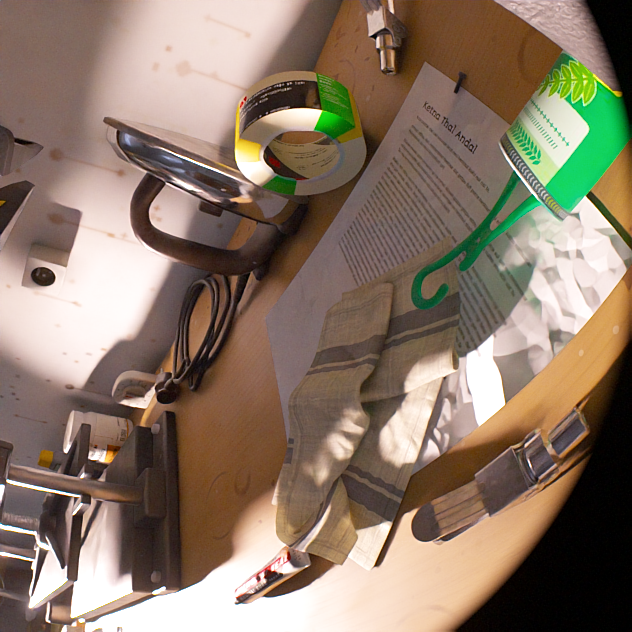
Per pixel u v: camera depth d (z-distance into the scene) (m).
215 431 0.536
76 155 0.643
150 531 0.553
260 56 0.552
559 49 0.165
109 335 0.839
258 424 0.445
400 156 0.334
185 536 0.500
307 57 0.547
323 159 0.420
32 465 1.154
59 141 0.632
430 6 0.306
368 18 0.361
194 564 0.447
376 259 0.339
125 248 0.729
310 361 0.392
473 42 0.252
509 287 0.196
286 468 0.352
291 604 0.266
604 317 0.122
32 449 1.099
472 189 0.244
